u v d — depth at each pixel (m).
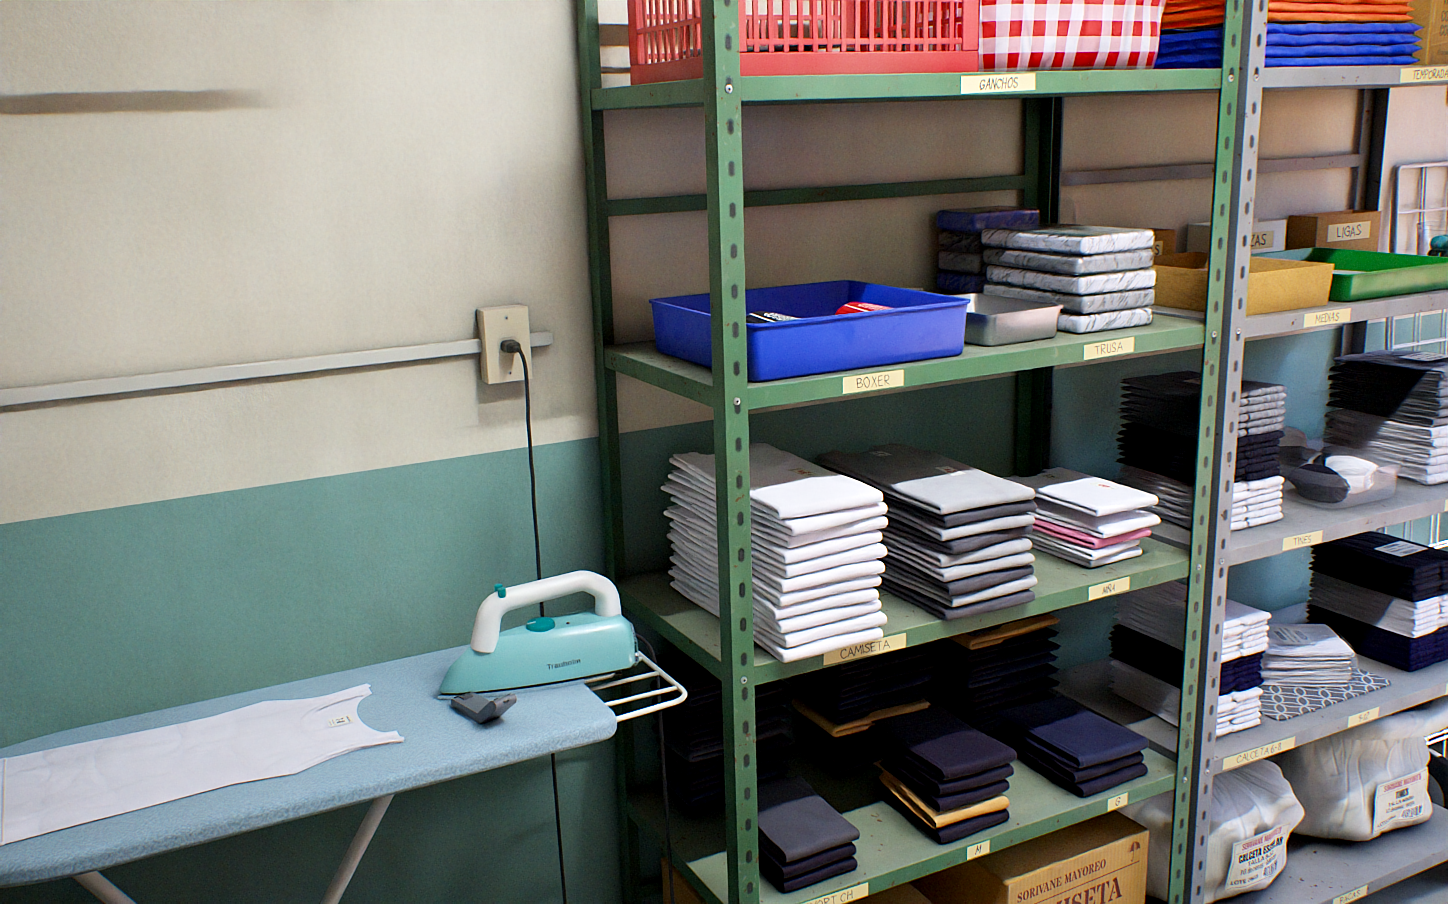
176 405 1.787
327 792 1.541
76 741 1.688
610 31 1.961
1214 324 2.043
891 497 1.991
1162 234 2.440
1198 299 2.176
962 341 1.845
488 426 2.001
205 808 1.508
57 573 1.762
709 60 1.575
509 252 1.959
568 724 1.689
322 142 1.804
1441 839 2.705
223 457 1.830
